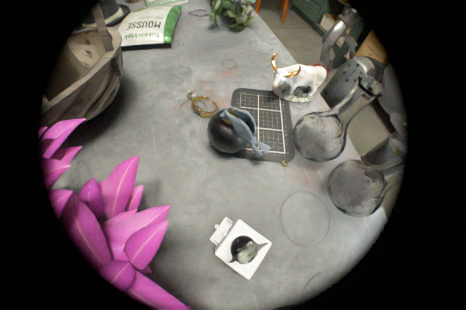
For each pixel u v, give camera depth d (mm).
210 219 245
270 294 196
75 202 109
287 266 214
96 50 342
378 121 1158
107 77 253
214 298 193
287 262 217
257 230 239
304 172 286
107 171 275
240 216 249
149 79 389
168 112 341
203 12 578
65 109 224
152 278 201
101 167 278
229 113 224
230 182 274
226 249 181
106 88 263
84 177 267
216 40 478
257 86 386
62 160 140
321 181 278
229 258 176
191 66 415
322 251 223
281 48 470
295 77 312
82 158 285
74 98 217
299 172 286
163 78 391
